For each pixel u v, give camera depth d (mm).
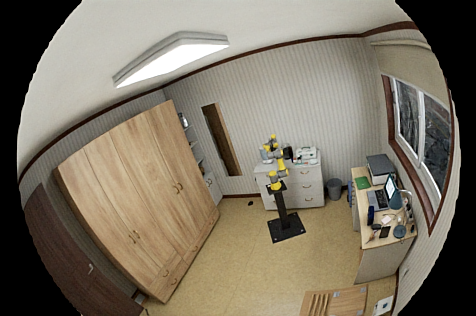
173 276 2070
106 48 435
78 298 862
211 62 2419
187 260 2370
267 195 2911
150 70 918
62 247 1051
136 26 408
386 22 747
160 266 1935
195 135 3306
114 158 1665
